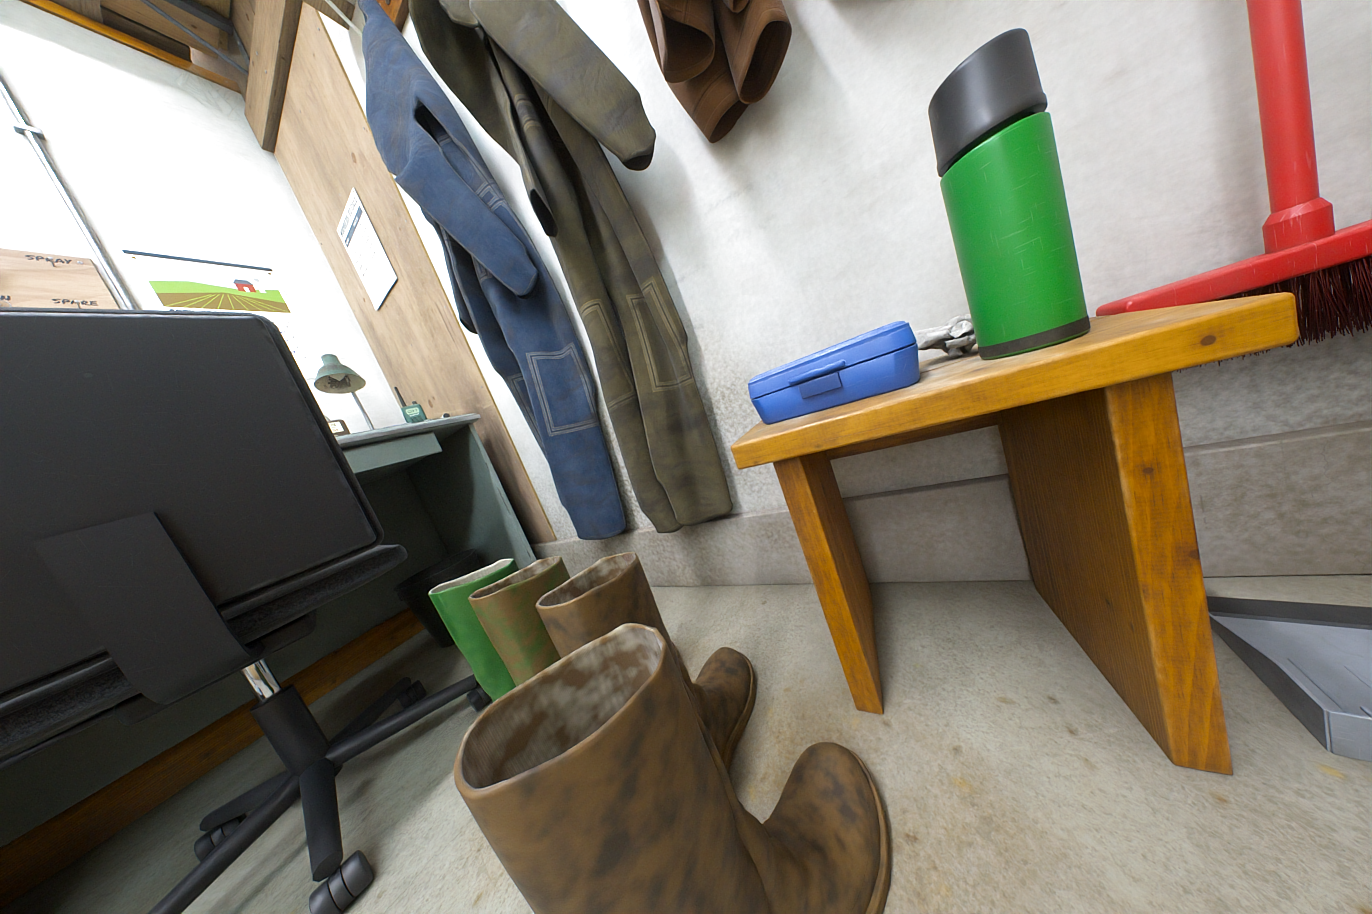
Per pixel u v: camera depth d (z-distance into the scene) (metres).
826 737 0.432
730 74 0.516
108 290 0.941
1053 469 0.365
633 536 0.968
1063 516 0.373
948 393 0.285
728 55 0.496
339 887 0.436
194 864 0.608
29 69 0.928
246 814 0.685
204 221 1.129
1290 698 0.307
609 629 0.304
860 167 0.511
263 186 1.275
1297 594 0.397
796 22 0.496
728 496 0.755
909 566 0.630
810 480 0.404
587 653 0.239
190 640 0.390
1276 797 0.270
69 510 0.354
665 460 0.738
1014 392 0.265
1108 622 0.344
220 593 0.422
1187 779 0.295
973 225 0.292
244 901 0.504
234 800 0.604
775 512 0.730
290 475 0.480
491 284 0.843
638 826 0.168
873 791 0.346
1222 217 0.378
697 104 0.533
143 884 0.606
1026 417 0.392
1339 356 0.370
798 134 0.534
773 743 0.449
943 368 0.378
